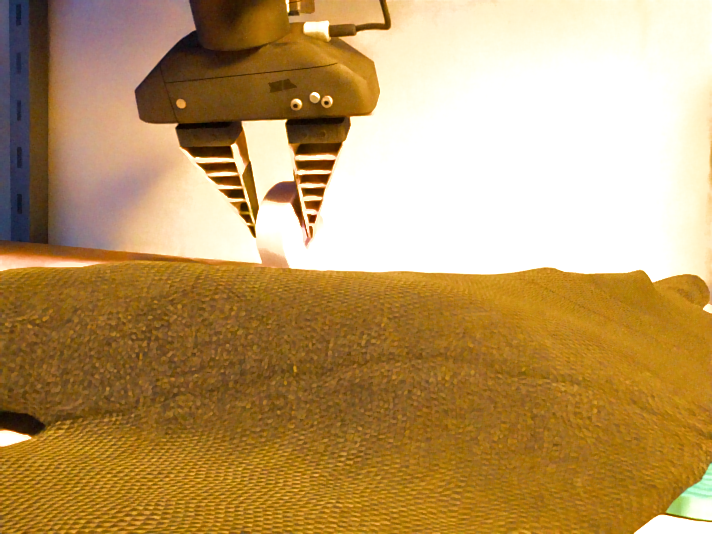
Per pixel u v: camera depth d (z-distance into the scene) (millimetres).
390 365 156
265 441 145
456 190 555
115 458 138
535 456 136
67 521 111
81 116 754
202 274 179
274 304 171
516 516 118
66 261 568
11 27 761
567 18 506
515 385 152
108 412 155
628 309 243
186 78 405
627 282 263
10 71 766
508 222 536
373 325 164
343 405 151
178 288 173
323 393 154
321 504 121
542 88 517
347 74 390
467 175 549
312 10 470
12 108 769
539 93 519
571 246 515
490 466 133
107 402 157
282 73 394
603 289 255
